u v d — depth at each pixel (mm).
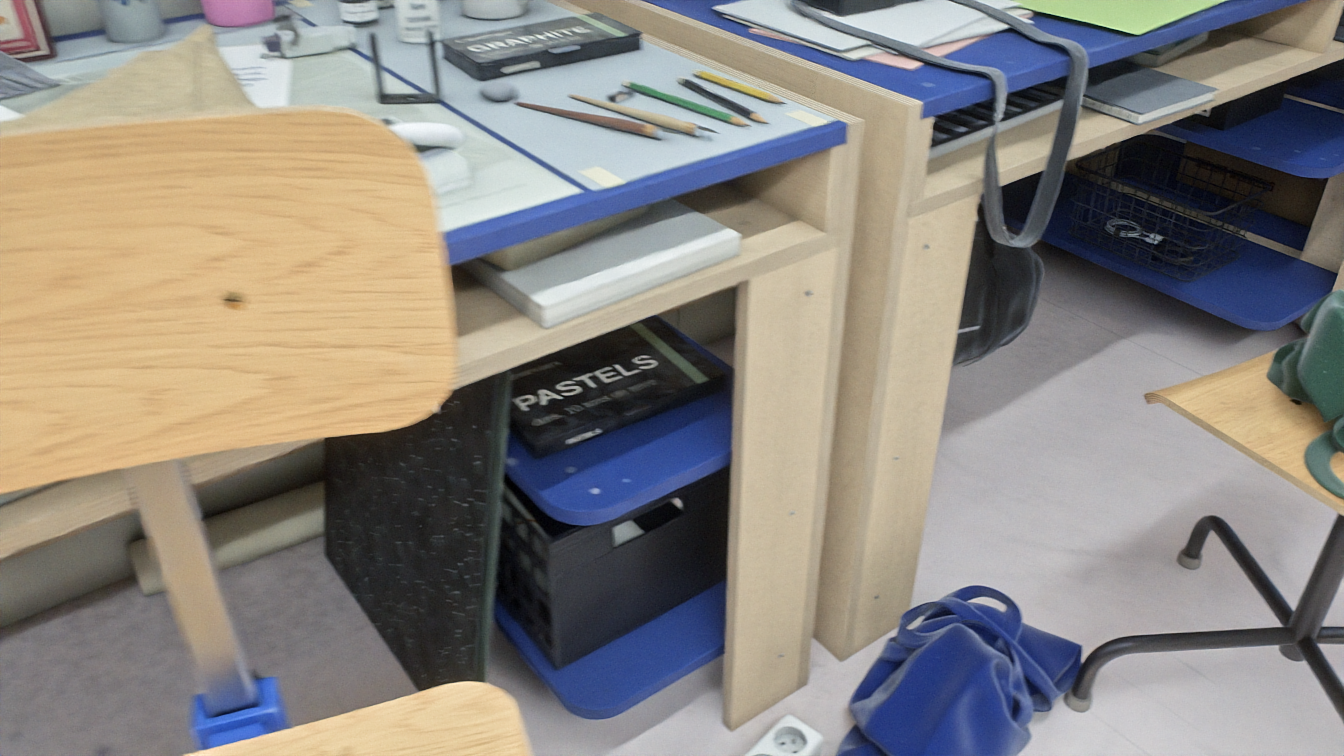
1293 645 1314
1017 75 1092
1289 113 1961
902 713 1264
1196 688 1397
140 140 520
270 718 756
